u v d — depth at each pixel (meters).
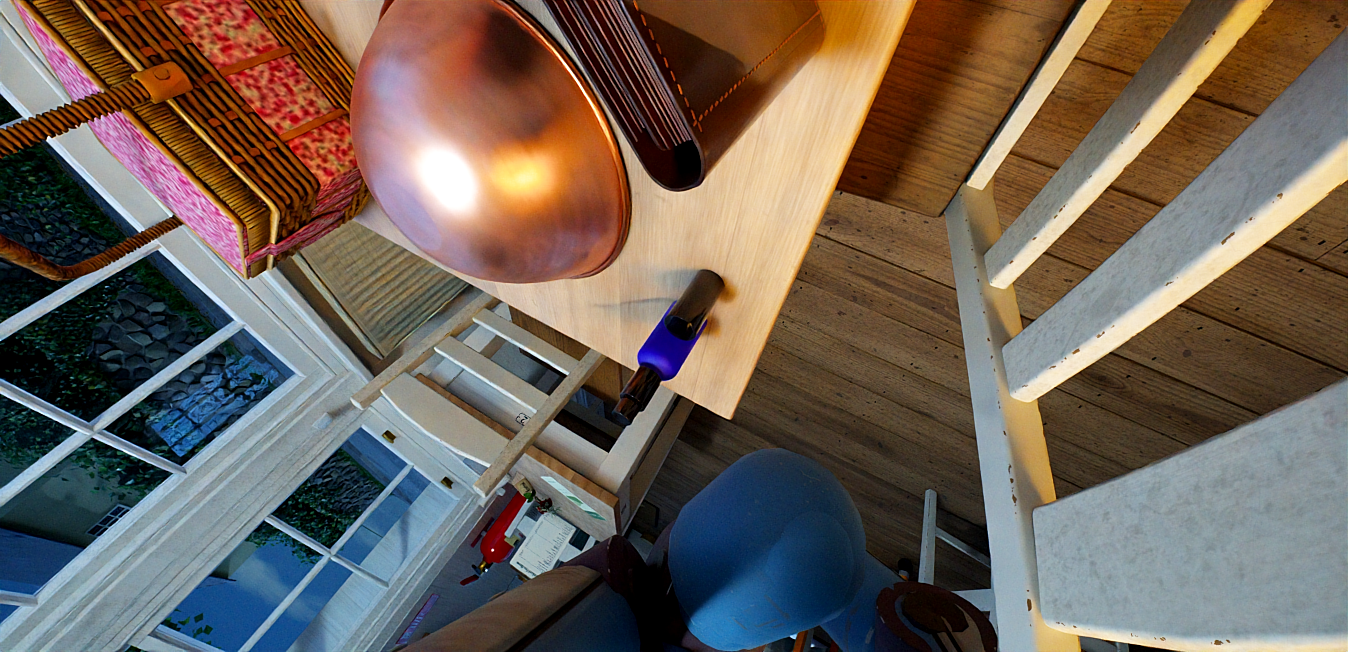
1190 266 0.191
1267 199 0.163
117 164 0.755
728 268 0.288
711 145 0.099
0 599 0.784
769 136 0.212
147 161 0.288
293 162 0.304
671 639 0.055
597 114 0.247
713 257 0.288
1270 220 0.165
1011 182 0.821
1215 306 0.780
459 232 0.260
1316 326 0.714
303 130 0.311
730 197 0.248
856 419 1.567
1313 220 0.629
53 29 0.221
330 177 0.323
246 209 0.283
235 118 0.283
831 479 0.052
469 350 0.969
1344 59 0.144
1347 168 0.143
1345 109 0.141
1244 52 0.557
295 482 1.321
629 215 0.297
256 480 1.221
